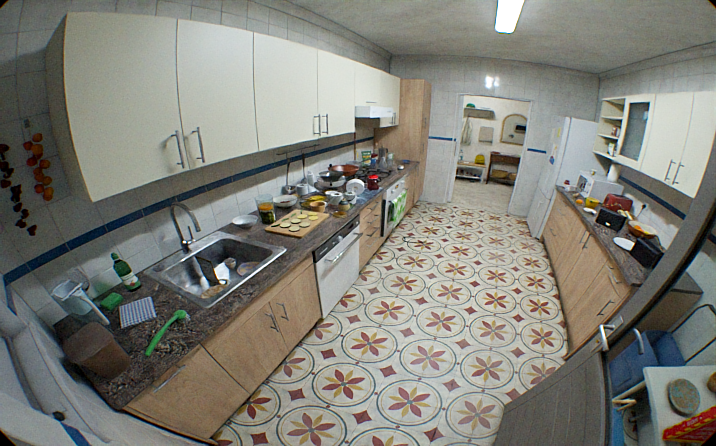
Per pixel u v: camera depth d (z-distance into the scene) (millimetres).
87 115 493
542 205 2848
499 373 1348
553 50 1839
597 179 2008
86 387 413
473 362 1465
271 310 1198
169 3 699
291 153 2016
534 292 2103
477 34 1859
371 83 2185
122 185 676
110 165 619
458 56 2901
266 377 1237
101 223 858
